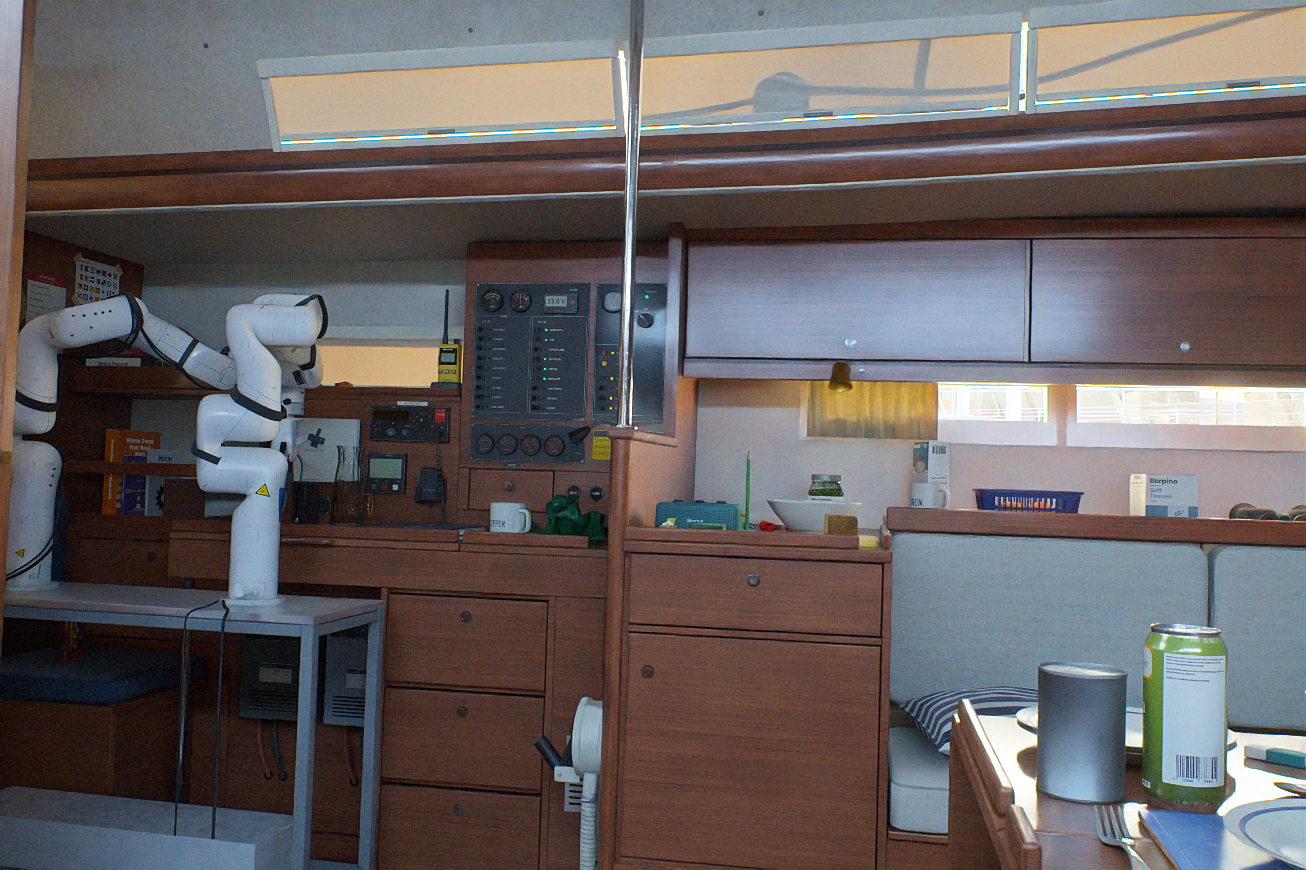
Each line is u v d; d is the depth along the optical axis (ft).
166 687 9.506
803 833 6.965
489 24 8.106
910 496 9.054
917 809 6.801
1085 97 7.567
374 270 11.140
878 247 9.259
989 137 7.671
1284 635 8.025
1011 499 8.832
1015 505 8.968
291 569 8.593
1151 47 7.411
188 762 9.693
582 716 7.438
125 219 9.429
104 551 10.309
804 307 9.339
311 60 8.359
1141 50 7.428
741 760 7.048
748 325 9.410
